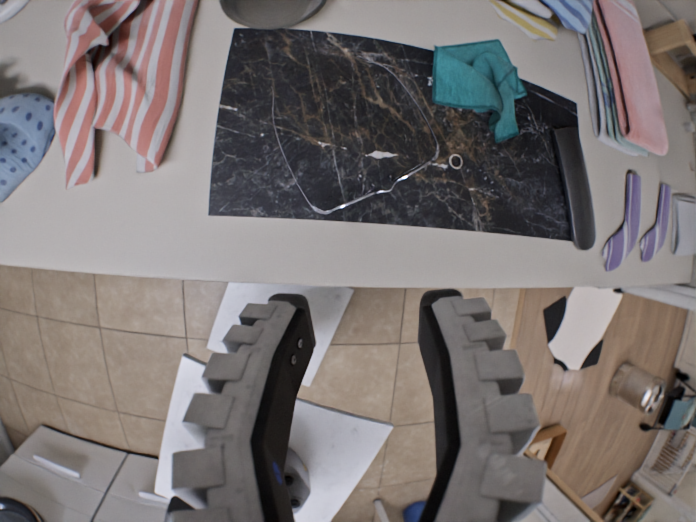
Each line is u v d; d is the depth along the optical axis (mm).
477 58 308
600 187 391
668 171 437
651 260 445
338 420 440
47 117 228
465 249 356
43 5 194
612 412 1845
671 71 407
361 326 1313
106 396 1133
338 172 317
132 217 284
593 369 1675
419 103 323
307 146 308
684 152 453
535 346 1517
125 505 818
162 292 1144
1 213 236
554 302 1503
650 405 1420
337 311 1272
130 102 244
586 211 362
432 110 326
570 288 1519
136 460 1121
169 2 228
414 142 327
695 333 1858
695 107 403
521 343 1492
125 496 867
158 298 1144
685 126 438
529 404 55
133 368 1151
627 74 289
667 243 456
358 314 1304
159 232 292
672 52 403
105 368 1122
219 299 1193
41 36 209
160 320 1155
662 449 2171
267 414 63
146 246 291
